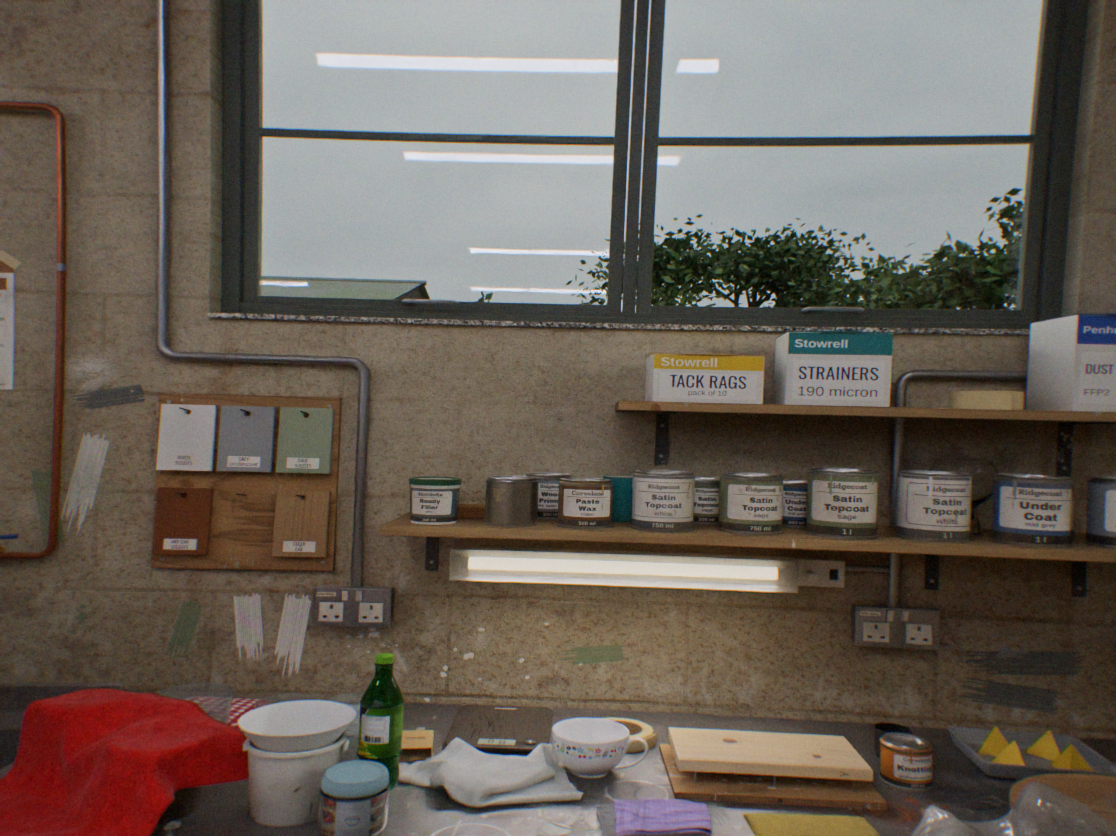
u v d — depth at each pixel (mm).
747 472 1795
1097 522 1556
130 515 1840
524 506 1564
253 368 1829
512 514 1557
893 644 1750
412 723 1701
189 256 1831
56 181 1838
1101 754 1690
